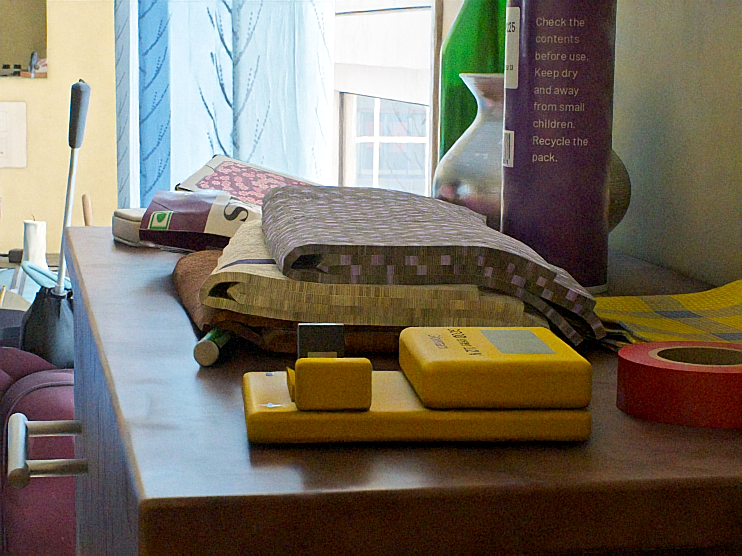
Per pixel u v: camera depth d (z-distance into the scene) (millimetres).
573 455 534
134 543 492
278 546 484
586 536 502
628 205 1017
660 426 577
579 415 543
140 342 721
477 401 539
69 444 1942
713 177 954
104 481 778
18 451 966
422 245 691
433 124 1563
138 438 547
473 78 1000
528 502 497
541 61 863
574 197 871
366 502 487
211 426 566
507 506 496
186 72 2206
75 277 947
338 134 2459
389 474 506
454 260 693
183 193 944
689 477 509
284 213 826
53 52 3882
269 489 487
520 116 874
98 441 834
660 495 505
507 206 887
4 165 3886
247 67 1561
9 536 1952
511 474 509
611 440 555
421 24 1762
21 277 3067
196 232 910
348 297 685
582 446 546
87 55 3898
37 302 1966
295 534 484
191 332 748
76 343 1116
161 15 2437
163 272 941
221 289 744
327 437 536
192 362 678
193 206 926
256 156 1582
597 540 503
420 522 491
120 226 1073
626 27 1087
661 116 1030
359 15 2078
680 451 542
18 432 1012
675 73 1007
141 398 608
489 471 512
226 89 1767
